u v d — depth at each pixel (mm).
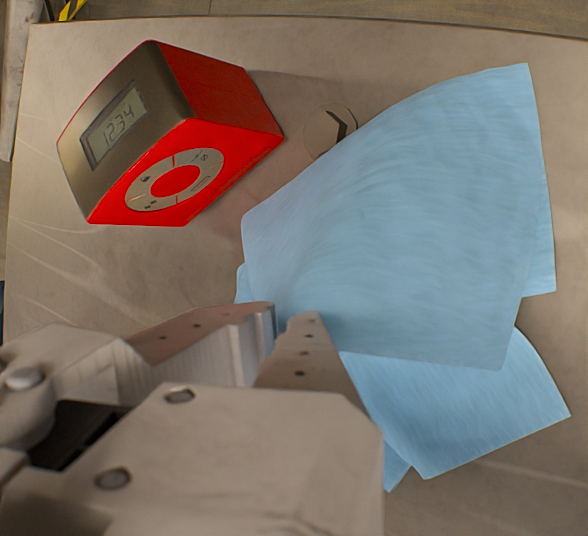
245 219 255
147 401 84
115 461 70
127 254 327
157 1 1513
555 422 203
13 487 65
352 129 241
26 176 383
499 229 185
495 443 215
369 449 78
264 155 265
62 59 353
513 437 212
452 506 230
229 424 77
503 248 185
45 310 381
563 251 199
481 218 180
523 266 192
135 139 217
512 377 211
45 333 101
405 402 230
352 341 146
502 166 191
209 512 60
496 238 183
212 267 292
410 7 1122
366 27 235
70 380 89
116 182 223
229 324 134
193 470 68
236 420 78
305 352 117
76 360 90
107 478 67
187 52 235
